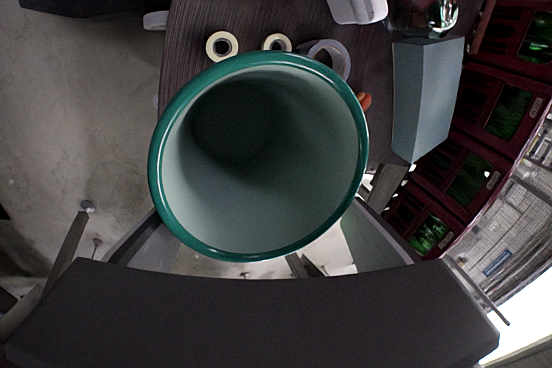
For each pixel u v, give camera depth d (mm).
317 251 2337
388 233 65
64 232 897
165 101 304
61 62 476
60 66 482
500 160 449
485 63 453
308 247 2175
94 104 654
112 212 1003
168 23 229
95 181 851
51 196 746
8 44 312
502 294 2877
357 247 84
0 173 514
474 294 3614
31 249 812
